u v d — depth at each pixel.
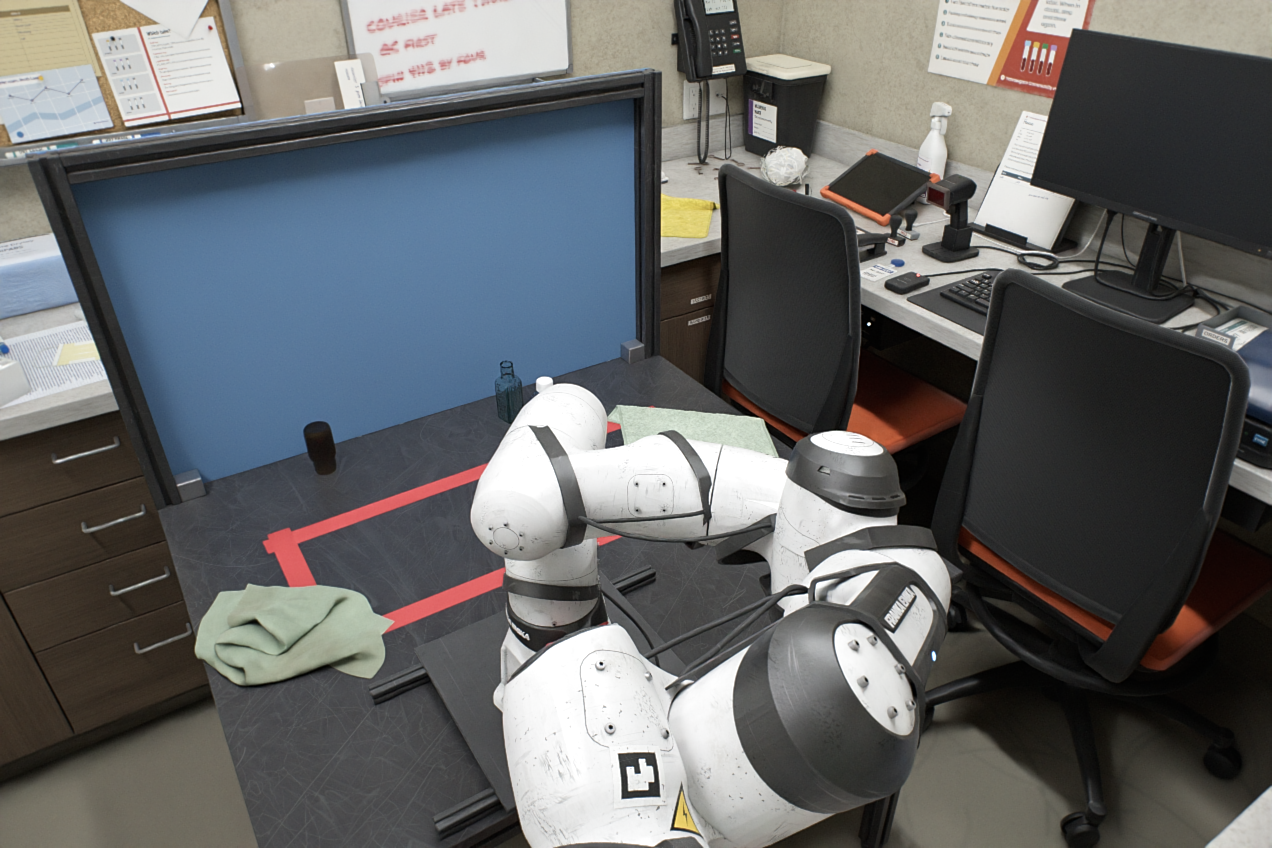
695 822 0.470
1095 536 1.530
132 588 1.790
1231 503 1.459
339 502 1.547
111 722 2.033
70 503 1.680
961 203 2.039
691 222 2.307
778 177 2.484
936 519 1.791
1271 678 2.101
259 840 1.019
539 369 1.879
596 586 1.082
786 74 2.565
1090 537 1.537
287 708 1.176
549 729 0.444
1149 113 1.739
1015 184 2.187
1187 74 1.667
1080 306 1.364
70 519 1.694
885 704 0.442
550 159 1.671
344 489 1.578
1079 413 1.465
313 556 1.429
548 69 2.428
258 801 1.061
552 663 0.464
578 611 1.069
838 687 0.436
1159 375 1.321
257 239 1.455
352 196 1.505
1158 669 1.558
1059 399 1.489
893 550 0.734
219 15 1.961
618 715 0.447
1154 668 1.559
